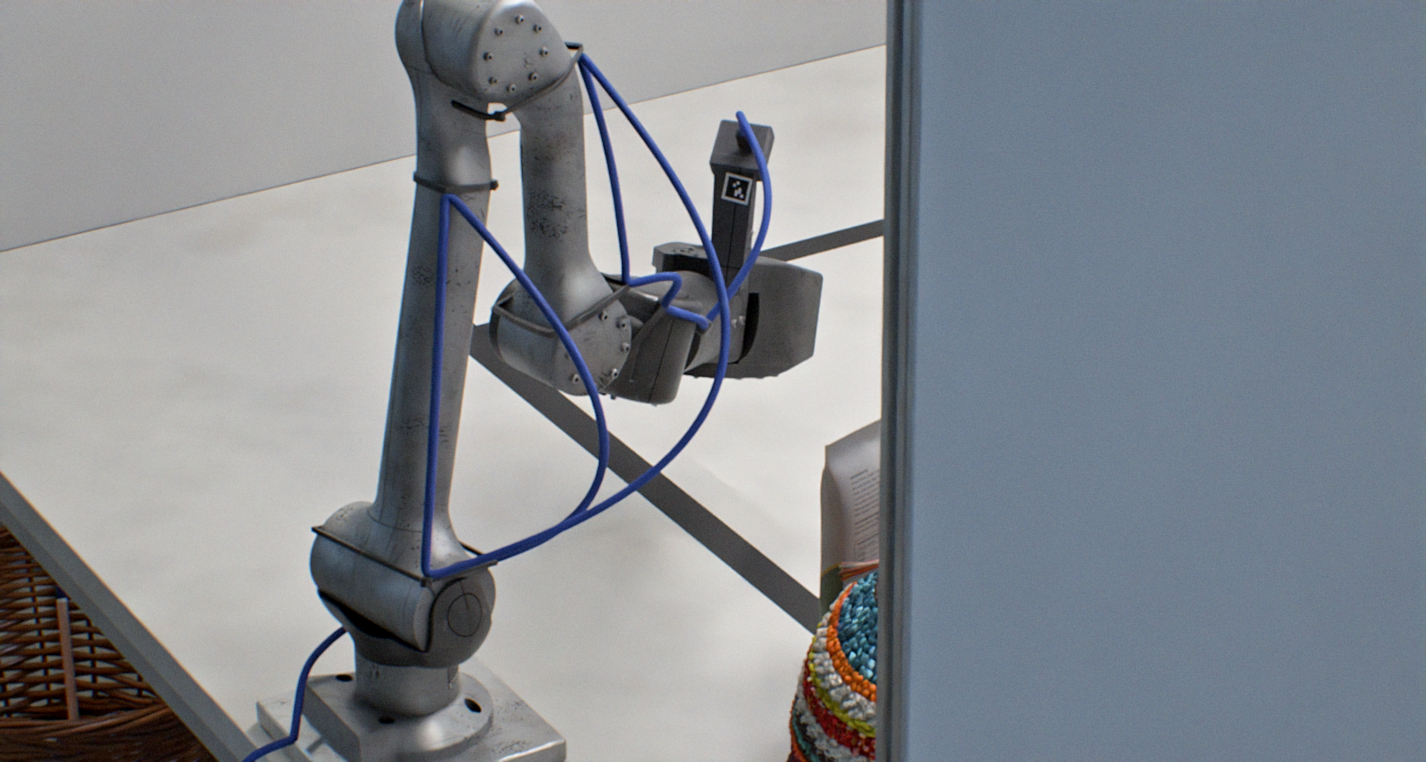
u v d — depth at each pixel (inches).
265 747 90.54
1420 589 69.33
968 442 61.72
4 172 118.06
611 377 91.31
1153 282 62.55
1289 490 66.35
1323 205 63.99
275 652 96.63
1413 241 65.54
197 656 96.46
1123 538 64.57
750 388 110.20
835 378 110.77
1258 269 63.76
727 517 103.08
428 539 87.57
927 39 57.89
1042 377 62.04
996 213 60.07
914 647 62.91
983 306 60.71
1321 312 65.00
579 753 92.20
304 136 123.45
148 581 99.99
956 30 58.13
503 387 110.32
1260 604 67.13
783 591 99.37
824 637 88.40
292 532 102.40
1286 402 65.42
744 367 99.28
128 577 100.19
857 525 92.15
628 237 119.93
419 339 87.78
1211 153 62.09
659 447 106.84
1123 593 65.11
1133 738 66.72
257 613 98.44
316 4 121.73
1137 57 60.37
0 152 117.70
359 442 107.19
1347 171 63.98
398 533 89.17
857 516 92.03
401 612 88.73
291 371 111.32
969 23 58.22
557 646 96.85
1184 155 61.78
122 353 112.46
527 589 99.53
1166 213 62.08
